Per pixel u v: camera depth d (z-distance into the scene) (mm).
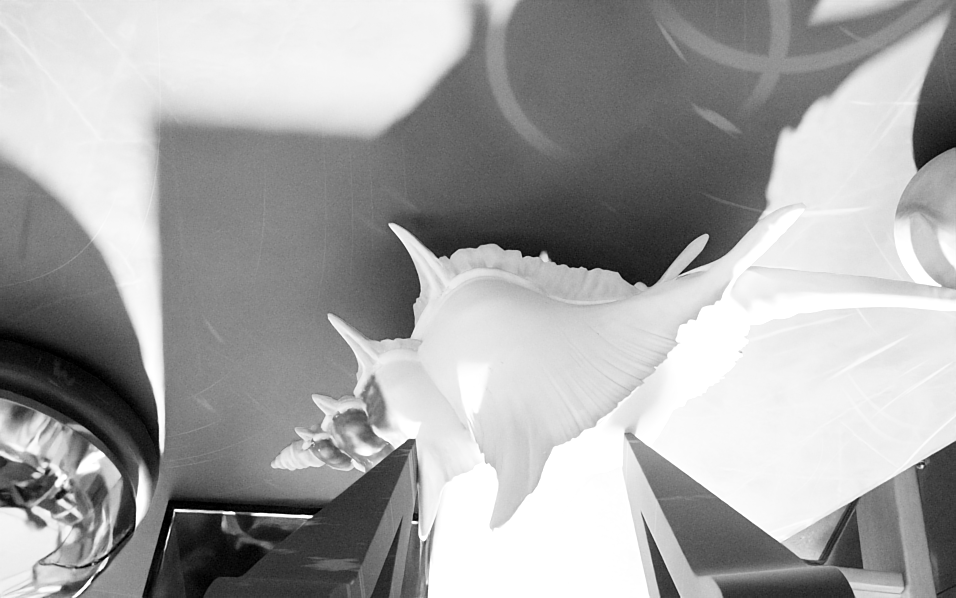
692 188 241
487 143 233
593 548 325
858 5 213
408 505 220
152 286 257
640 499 212
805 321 267
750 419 289
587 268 255
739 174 239
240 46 217
